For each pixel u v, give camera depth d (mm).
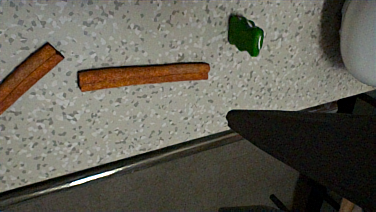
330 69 270
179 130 231
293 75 255
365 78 233
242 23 195
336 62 269
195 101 225
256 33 185
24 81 164
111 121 204
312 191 2179
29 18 158
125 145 217
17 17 155
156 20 186
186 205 1716
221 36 209
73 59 176
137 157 289
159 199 1607
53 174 204
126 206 1534
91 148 207
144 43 189
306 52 249
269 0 212
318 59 258
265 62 236
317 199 2152
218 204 1830
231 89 234
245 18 205
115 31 179
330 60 265
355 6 213
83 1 165
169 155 298
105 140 209
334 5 239
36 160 194
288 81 255
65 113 188
